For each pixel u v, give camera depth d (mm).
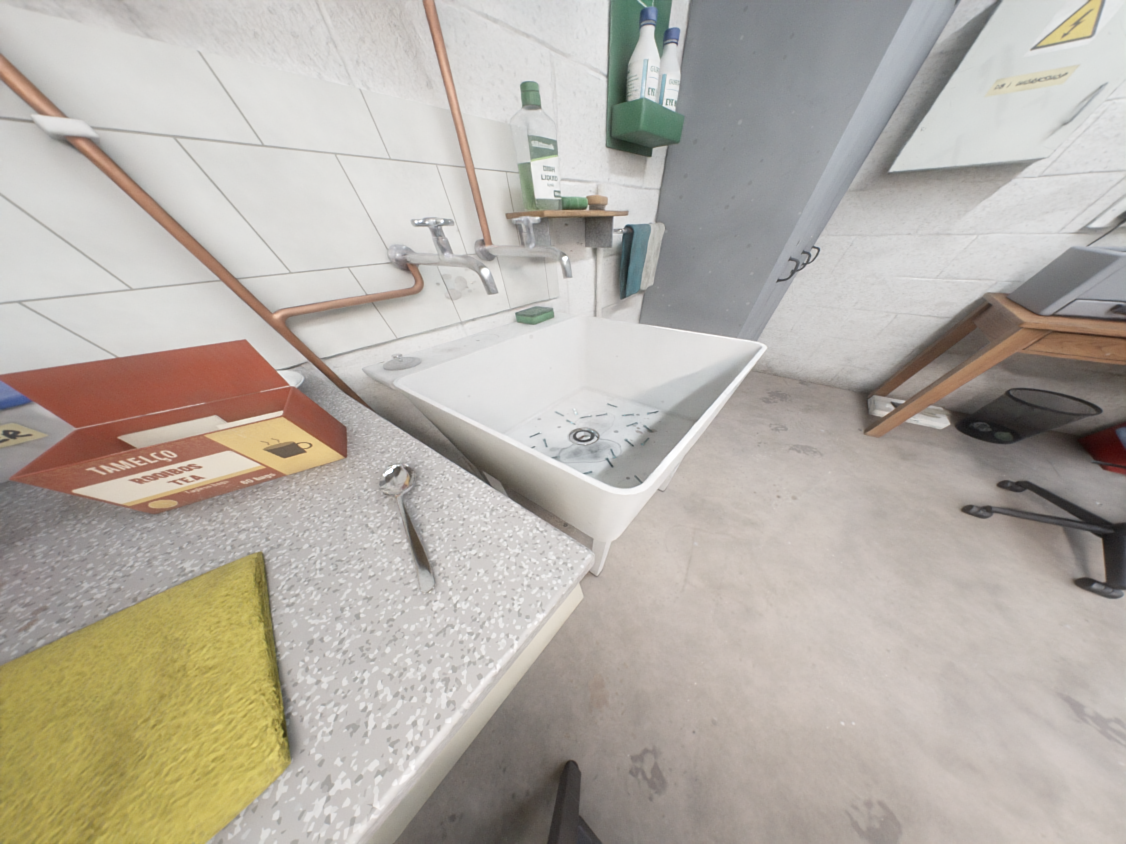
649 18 519
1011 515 947
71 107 237
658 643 740
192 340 351
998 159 916
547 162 492
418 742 114
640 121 598
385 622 149
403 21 347
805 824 513
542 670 703
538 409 823
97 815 98
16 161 233
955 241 1146
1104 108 833
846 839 500
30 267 259
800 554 921
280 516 207
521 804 541
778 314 1683
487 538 187
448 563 174
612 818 525
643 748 593
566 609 519
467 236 529
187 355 211
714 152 766
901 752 578
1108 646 705
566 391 890
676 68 604
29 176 239
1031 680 659
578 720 630
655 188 876
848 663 694
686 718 627
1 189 234
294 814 100
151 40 246
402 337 539
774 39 596
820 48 575
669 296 1123
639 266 898
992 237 1092
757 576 869
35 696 124
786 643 731
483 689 127
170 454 188
